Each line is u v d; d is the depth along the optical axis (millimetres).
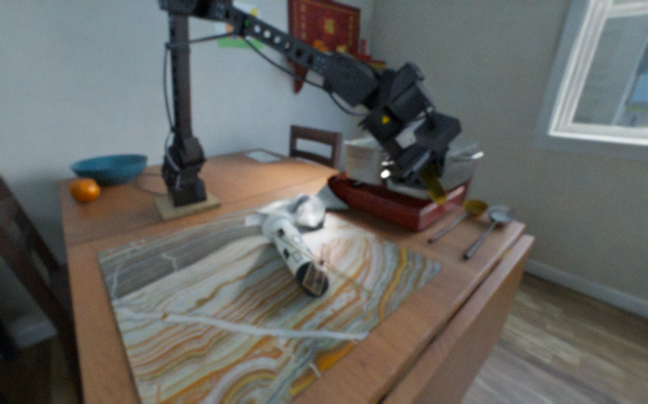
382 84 433
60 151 1169
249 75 1626
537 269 1747
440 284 535
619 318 1432
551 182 1592
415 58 1983
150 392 342
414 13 1909
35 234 980
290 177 1166
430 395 428
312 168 1297
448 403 566
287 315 458
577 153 1479
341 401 335
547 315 1450
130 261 598
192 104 1463
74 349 846
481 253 636
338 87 471
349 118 2300
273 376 361
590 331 1355
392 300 491
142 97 1308
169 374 364
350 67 450
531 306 1509
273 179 1140
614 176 1399
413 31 1945
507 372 1159
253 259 607
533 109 1568
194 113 1482
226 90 1561
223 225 755
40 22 1033
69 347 836
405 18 1962
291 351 396
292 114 1907
